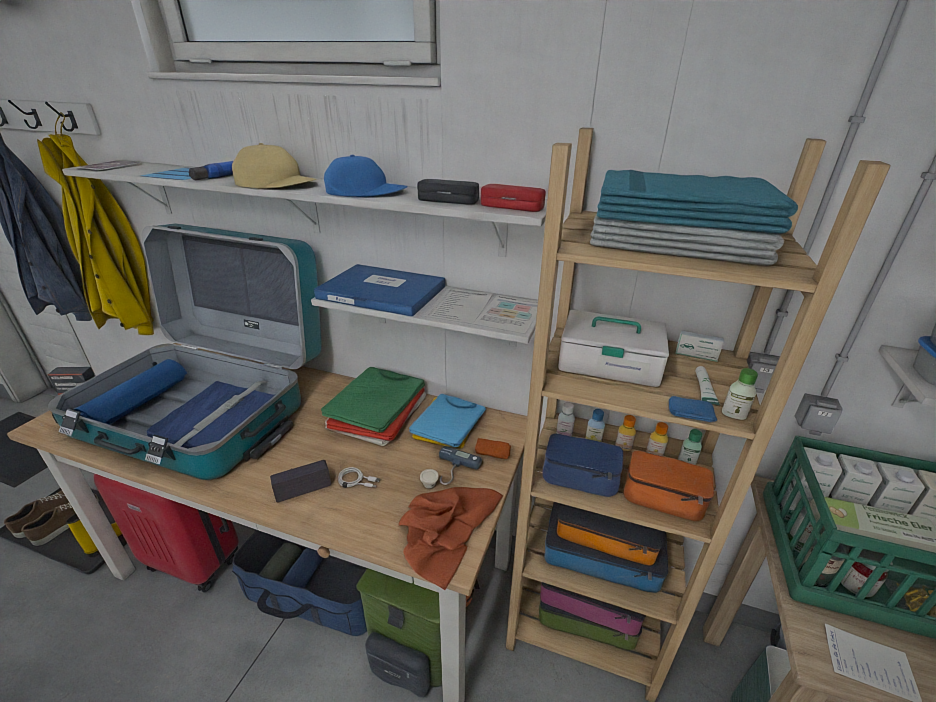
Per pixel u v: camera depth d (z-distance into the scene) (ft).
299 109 4.572
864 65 3.119
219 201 5.434
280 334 5.745
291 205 5.135
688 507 3.904
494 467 4.676
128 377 5.526
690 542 5.560
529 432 3.909
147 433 4.740
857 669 3.179
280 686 5.242
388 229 4.883
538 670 5.428
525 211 3.783
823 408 4.099
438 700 5.151
